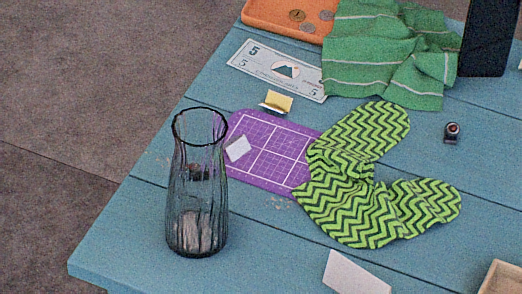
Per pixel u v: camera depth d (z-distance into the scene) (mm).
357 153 1857
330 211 1778
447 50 2013
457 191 1829
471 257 1749
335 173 1826
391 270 1728
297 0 2085
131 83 3015
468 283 1719
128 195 1795
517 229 1786
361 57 1992
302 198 1795
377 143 1878
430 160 1866
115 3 3202
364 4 2051
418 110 1933
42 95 2975
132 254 1726
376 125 1903
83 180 2807
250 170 1833
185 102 1922
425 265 1737
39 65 3042
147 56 3079
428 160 1866
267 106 1899
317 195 1797
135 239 1743
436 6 3252
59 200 2765
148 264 1716
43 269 2639
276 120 1902
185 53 3092
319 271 1721
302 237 1763
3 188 2781
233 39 2020
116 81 3017
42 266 2644
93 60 3061
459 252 1754
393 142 1881
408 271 1729
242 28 2040
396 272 1726
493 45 1941
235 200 1799
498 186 1838
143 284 1693
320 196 1796
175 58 3078
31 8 3176
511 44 1946
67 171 2822
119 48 3093
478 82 1981
